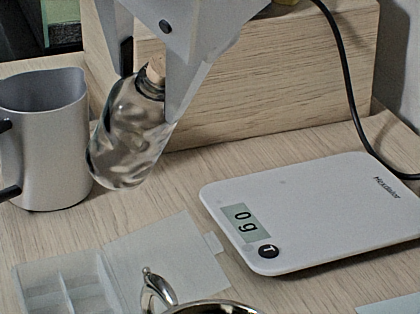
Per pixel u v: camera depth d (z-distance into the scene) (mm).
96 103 1068
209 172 936
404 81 1046
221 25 361
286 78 972
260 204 852
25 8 1393
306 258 781
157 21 363
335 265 802
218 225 855
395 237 807
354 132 1005
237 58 940
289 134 1002
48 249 824
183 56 366
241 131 986
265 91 971
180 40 359
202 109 956
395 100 1074
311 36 957
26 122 822
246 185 881
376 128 1013
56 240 836
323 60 977
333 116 1017
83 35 1143
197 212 874
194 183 918
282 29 941
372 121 1027
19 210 878
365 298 764
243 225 823
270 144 984
